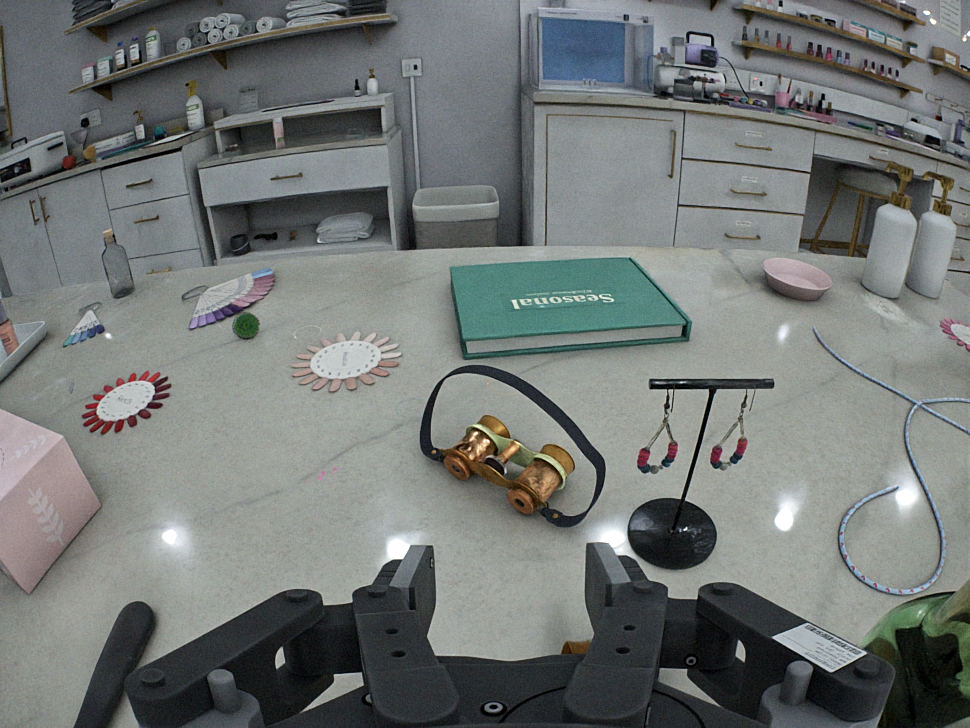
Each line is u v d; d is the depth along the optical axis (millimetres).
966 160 1837
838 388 449
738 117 1785
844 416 413
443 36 2065
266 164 1940
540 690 82
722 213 2005
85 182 1841
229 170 1940
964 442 366
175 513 340
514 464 386
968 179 1826
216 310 604
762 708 76
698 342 523
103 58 1791
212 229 2090
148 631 249
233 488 365
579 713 63
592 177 1934
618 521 337
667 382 261
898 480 341
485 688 83
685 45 1880
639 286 579
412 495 362
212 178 1951
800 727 66
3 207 1833
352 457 395
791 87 2083
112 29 1845
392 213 2101
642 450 290
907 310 592
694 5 1941
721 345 517
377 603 117
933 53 1862
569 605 286
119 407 444
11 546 247
